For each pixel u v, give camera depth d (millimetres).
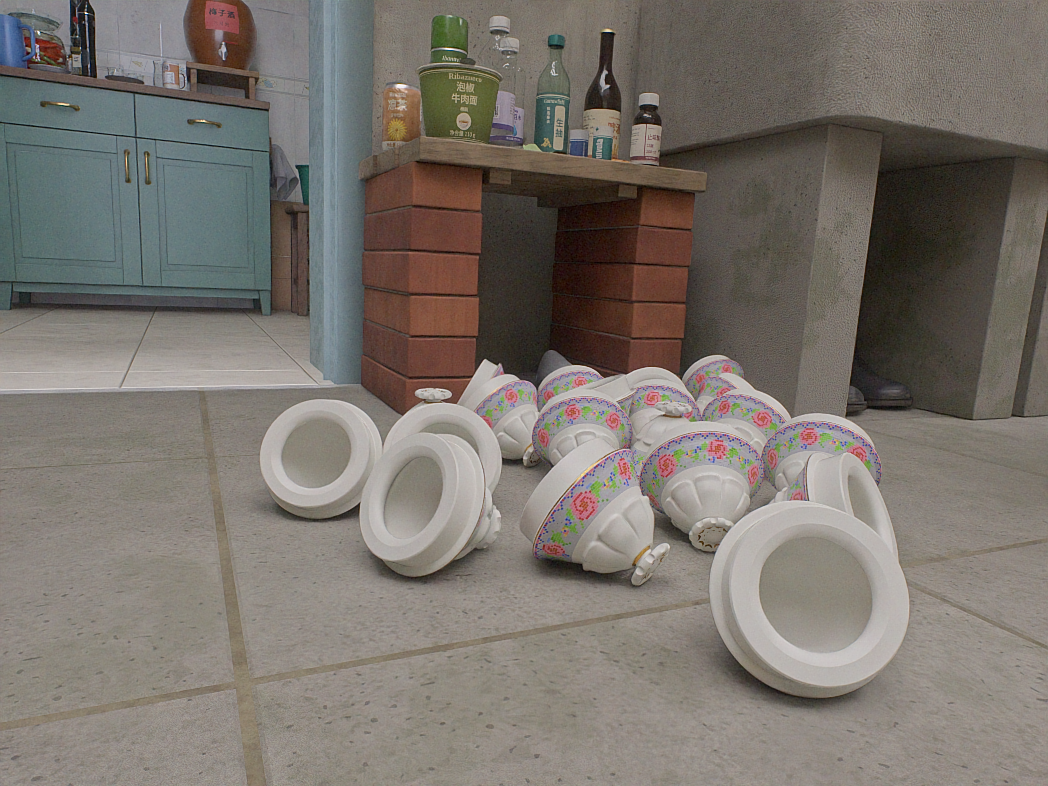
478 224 1104
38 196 2514
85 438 903
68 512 650
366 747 357
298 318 2857
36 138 2479
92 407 1079
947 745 382
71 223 2568
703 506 626
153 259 2692
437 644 460
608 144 1195
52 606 480
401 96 1203
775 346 1197
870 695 425
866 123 1079
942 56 1085
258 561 567
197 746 351
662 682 428
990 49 1124
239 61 2847
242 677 413
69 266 2587
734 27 1232
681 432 662
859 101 1043
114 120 2562
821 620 471
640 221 1223
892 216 1495
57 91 2478
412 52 1342
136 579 525
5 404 1069
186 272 2746
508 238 1489
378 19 1307
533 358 1564
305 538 619
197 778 330
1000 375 1366
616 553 541
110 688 394
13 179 2479
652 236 1236
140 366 1483
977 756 375
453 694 405
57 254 2568
